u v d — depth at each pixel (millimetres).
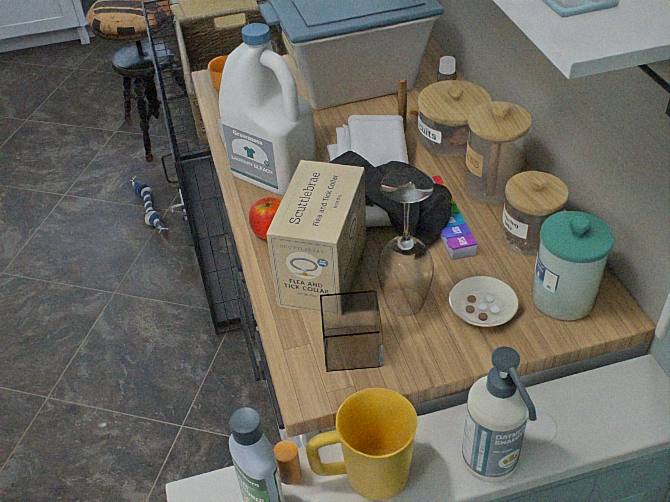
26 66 3521
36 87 3383
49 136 3104
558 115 1244
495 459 936
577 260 1025
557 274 1059
